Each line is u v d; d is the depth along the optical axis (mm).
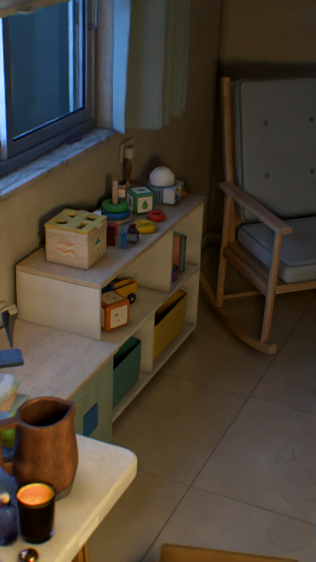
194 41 4026
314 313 4090
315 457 3110
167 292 3468
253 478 2994
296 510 2855
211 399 3419
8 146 2930
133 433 3203
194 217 3635
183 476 2992
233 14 4252
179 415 3315
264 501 2889
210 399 3419
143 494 2901
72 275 2888
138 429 3226
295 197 3878
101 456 1853
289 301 4192
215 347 3779
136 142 3671
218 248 4727
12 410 2460
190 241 3686
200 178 4480
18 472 1688
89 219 3023
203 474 3005
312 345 3822
